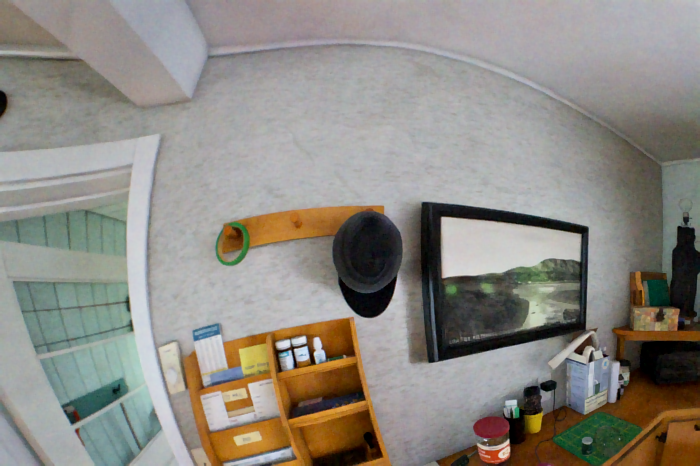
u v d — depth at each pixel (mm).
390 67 413
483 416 896
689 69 553
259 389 370
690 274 1338
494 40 479
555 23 416
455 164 656
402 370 676
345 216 481
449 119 599
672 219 1534
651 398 1228
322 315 503
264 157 284
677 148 1228
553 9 353
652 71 614
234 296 323
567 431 977
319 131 368
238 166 233
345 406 490
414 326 682
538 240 864
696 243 1459
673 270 1361
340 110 382
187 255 181
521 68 644
